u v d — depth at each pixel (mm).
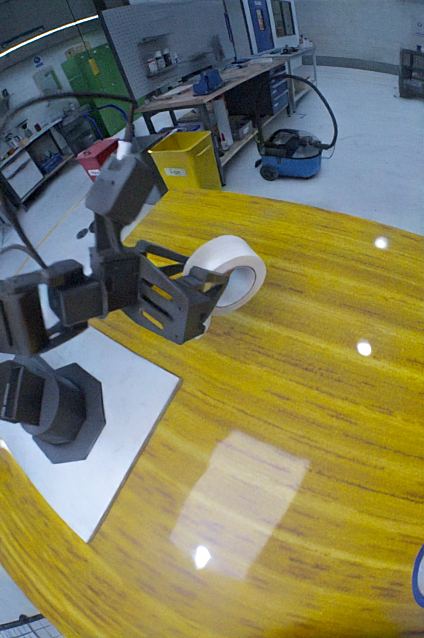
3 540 287
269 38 3839
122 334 538
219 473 362
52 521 327
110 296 203
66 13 2222
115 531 318
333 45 4684
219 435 397
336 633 162
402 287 473
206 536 306
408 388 371
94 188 178
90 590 242
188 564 279
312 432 373
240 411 413
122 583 257
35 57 2373
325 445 357
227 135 2249
